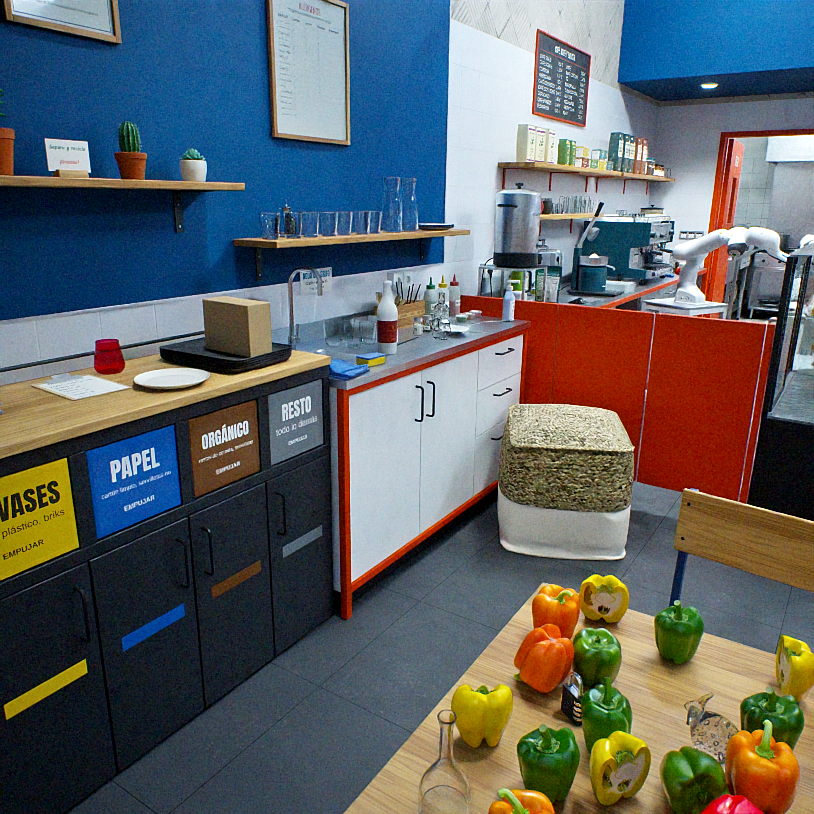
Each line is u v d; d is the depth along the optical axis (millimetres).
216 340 2198
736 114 6248
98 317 2133
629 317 3346
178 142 2266
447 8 3411
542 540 3030
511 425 3173
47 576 1605
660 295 5404
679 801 879
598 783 884
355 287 3172
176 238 2322
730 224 7272
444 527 3244
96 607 1728
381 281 3333
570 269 5379
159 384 1911
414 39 3231
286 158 2679
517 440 2975
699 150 6480
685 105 6458
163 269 2299
